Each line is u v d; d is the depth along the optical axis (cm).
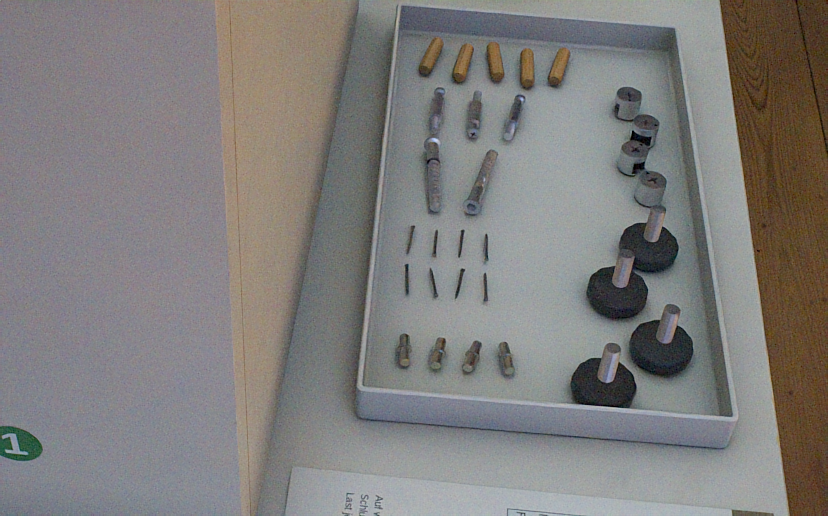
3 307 43.8
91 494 51.2
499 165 72.2
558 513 56.7
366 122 74.5
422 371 61.6
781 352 166.6
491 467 58.2
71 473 50.3
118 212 40.2
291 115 53.3
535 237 68.4
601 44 80.3
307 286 65.3
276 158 50.0
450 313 64.3
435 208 68.8
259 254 48.1
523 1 83.9
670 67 79.2
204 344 44.2
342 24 72.0
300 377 61.2
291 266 59.3
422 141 73.2
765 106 202.0
